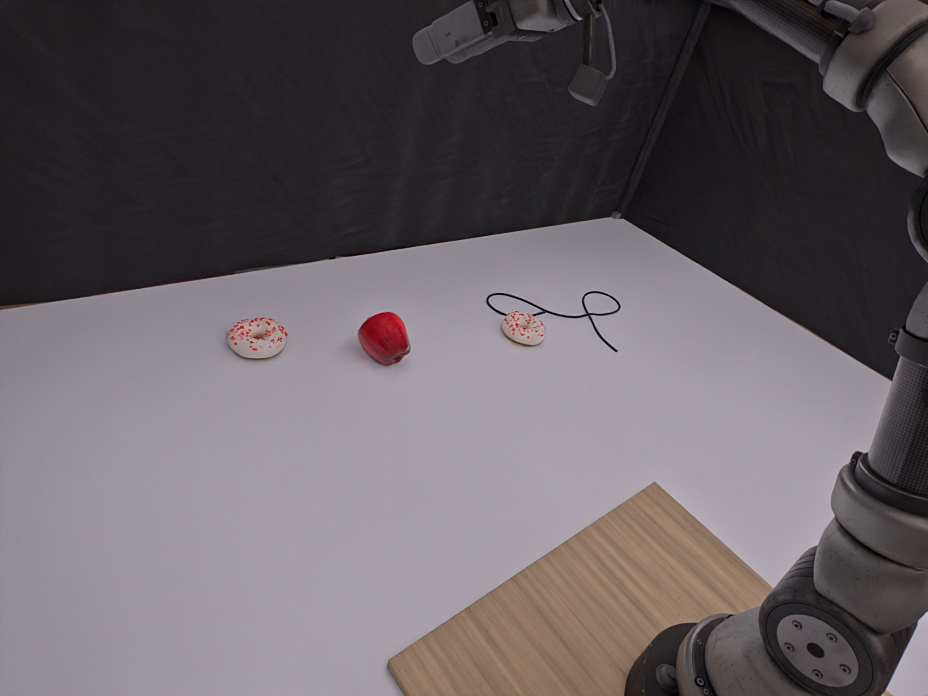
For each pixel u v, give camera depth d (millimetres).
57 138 740
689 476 873
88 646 511
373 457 758
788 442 1002
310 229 1060
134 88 761
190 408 751
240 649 538
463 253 1282
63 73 707
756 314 1388
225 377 810
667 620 651
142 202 850
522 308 1152
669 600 673
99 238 846
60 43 689
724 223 1481
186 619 547
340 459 743
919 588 379
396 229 1202
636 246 1552
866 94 349
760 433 1004
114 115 764
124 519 611
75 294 866
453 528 699
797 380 1181
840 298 1319
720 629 513
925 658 710
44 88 702
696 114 1471
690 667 506
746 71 1357
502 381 950
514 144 1272
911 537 358
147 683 499
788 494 893
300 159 970
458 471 773
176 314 892
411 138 1089
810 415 1087
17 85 684
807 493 906
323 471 721
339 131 983
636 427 937
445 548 675
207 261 969
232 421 751
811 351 1300
